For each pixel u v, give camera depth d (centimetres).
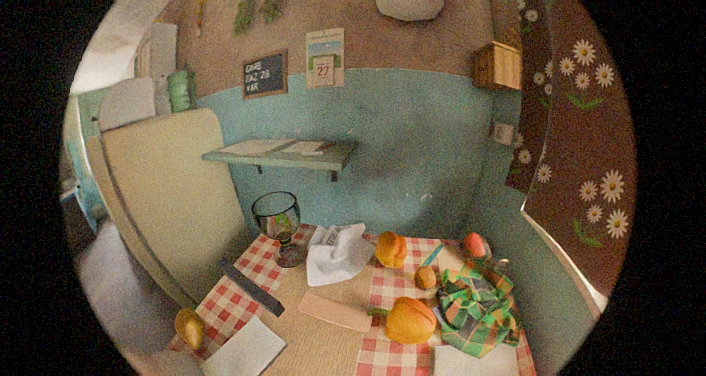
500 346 12.9
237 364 12.5
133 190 27.5
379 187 68.2
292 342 20.2
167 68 60.1
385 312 23.6
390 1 30.8
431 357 16.3
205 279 54.9
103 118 16.0
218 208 68.2
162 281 33.0
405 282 33.1
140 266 70.1
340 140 64.1
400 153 61.0
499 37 31.3
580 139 10.1
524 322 16.3
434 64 46.0
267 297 25.1
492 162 47.2
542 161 18.9
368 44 48.2
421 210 68.2
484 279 28.3
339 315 25.5
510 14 22.4
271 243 44.4
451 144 55.0
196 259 52.3
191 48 59.3
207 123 58.8
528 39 18.2
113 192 19.9
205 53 59.7
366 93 55.2
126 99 23.6
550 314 10.8
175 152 44.4
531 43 18.0
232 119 71.3
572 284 9.0
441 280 32.1
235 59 58.9
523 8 14.7
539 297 15.9
